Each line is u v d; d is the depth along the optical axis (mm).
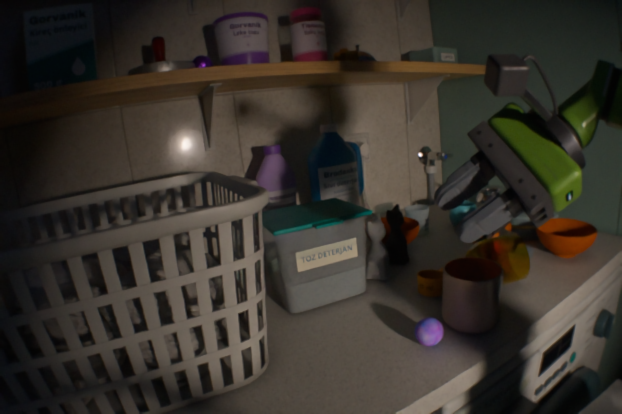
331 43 869
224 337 469
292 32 714
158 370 325
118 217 568
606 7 545
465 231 288
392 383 363
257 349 383
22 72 572
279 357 433
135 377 314
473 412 406
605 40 570
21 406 261
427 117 1052
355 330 474
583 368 592
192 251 314
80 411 293
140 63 681
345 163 785
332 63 664
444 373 364
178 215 296
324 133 780
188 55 723
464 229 288
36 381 266
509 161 271
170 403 353
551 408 508
